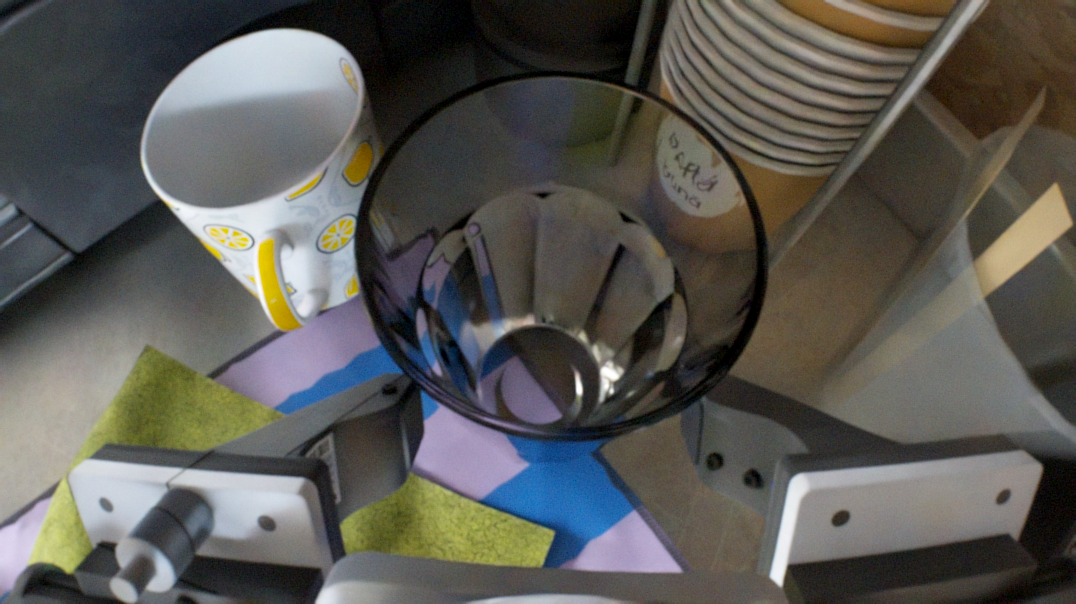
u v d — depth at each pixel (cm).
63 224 22.8
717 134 17.9
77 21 16.9
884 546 7.8
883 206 28.4
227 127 22.9
